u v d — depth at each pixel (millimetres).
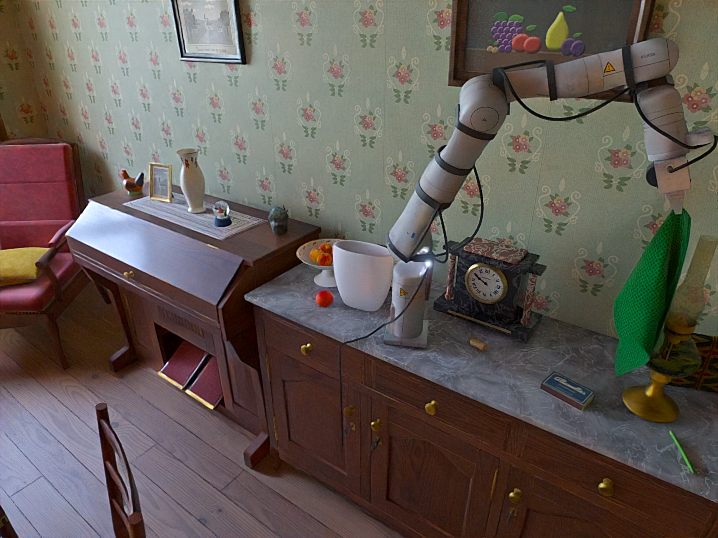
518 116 1361
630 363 1114
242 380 2083
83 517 1835
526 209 1450
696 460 1017
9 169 2759
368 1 1492
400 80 1532
